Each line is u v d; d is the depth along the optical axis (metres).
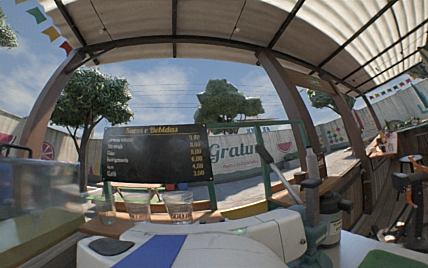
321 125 7.736
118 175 0.349
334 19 0.601
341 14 0.499
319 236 0.077
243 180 5.057
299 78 1.051
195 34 1.091
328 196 0.291
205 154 0.452
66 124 2.761
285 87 0.861
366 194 0.595
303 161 0.697
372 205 0.485
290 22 0.833
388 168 0.906
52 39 0.331
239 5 0.716
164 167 0.403
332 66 1.425
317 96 5.508
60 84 0.572
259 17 0.829
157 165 0.401
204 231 0.069
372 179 0.670
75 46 0.755
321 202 0.290
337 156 4.278
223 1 0.679
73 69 0.644
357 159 0.832
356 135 0.924
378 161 0.843
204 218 0.297
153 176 0.380
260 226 0.065
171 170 0.403
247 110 7.826
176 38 0.955
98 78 2.646
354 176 0.696
